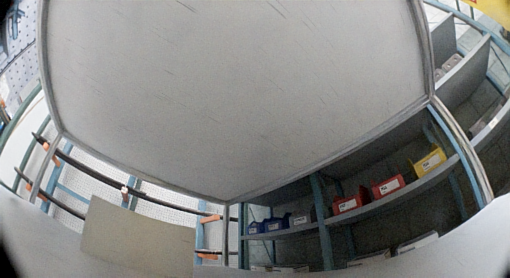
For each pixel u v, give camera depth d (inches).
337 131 22.10
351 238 31.13
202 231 50.09
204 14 10.26
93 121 17.51
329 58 13.72
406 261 7.97
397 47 11.82
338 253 33.97
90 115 16.48
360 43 12.21
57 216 17.99
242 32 11.81
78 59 9.66
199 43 12.17
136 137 21.19
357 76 15.11
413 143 30.37
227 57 13.50
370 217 32.54
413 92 16.19
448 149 21.52
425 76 13.44
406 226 24.01
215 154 25.19
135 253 11.80
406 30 10.11
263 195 46.42
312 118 19.93
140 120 18.53
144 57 12.19
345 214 24.51
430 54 10.41
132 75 13.38
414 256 8.00
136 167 28.80
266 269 32.74
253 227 41.97
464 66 12.15
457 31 19.04
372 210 22.70
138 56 11.95
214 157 25.85
